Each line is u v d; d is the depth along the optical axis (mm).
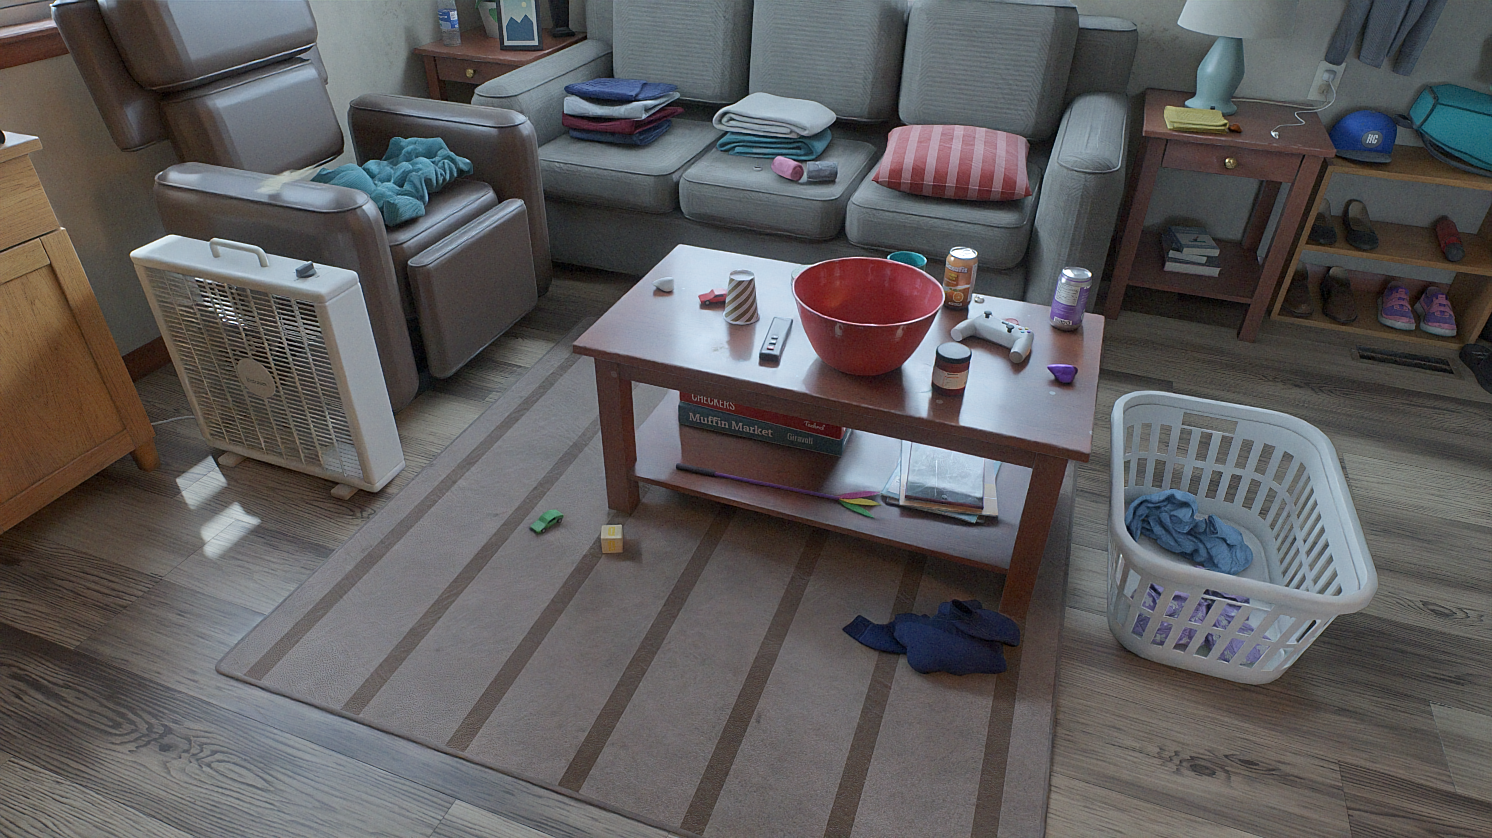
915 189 2471
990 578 1919
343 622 1799
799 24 2880
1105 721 1630
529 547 1982
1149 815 1481
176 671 1700
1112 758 1568
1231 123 2597
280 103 2383
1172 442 2042
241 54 2257
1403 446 2334
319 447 2094
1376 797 1512
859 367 1679
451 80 3288
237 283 1879
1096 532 2049
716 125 2792
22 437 1874
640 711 1632
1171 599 1624
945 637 1677
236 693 1660
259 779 1517
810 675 1703
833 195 2557
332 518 2060
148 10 2047
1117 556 1713
